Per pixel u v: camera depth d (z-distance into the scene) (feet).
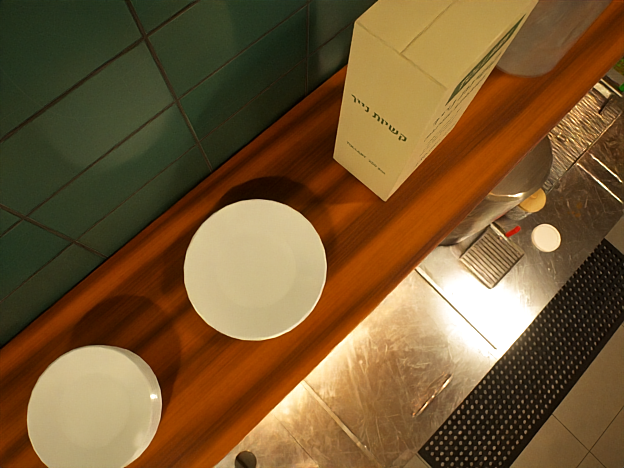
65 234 1.222
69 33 0.773
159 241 1.509
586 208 4.270
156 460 1.318
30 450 1.314
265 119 1.604
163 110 1.136
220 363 1.403
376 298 1.475
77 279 1.462
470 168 1.618
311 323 1.446
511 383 6.612
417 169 1.611
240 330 1.353
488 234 4.109
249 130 1.577
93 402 1.269
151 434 1.259
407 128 1.106
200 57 1.086
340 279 1.490
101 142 1.052
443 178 1.604
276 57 1.343
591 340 6.812
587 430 6.447
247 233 1.463
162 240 1.510
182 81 1.104
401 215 1.560
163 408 1.360
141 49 0.926
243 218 1.461
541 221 4.218
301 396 3.718
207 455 1.326
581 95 1.723
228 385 1.385
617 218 4.250
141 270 1.479
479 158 1.631
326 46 1.524
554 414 6.501
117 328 1.424
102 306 1.442
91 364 1.281
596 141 4.483
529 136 1.663
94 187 1.162
